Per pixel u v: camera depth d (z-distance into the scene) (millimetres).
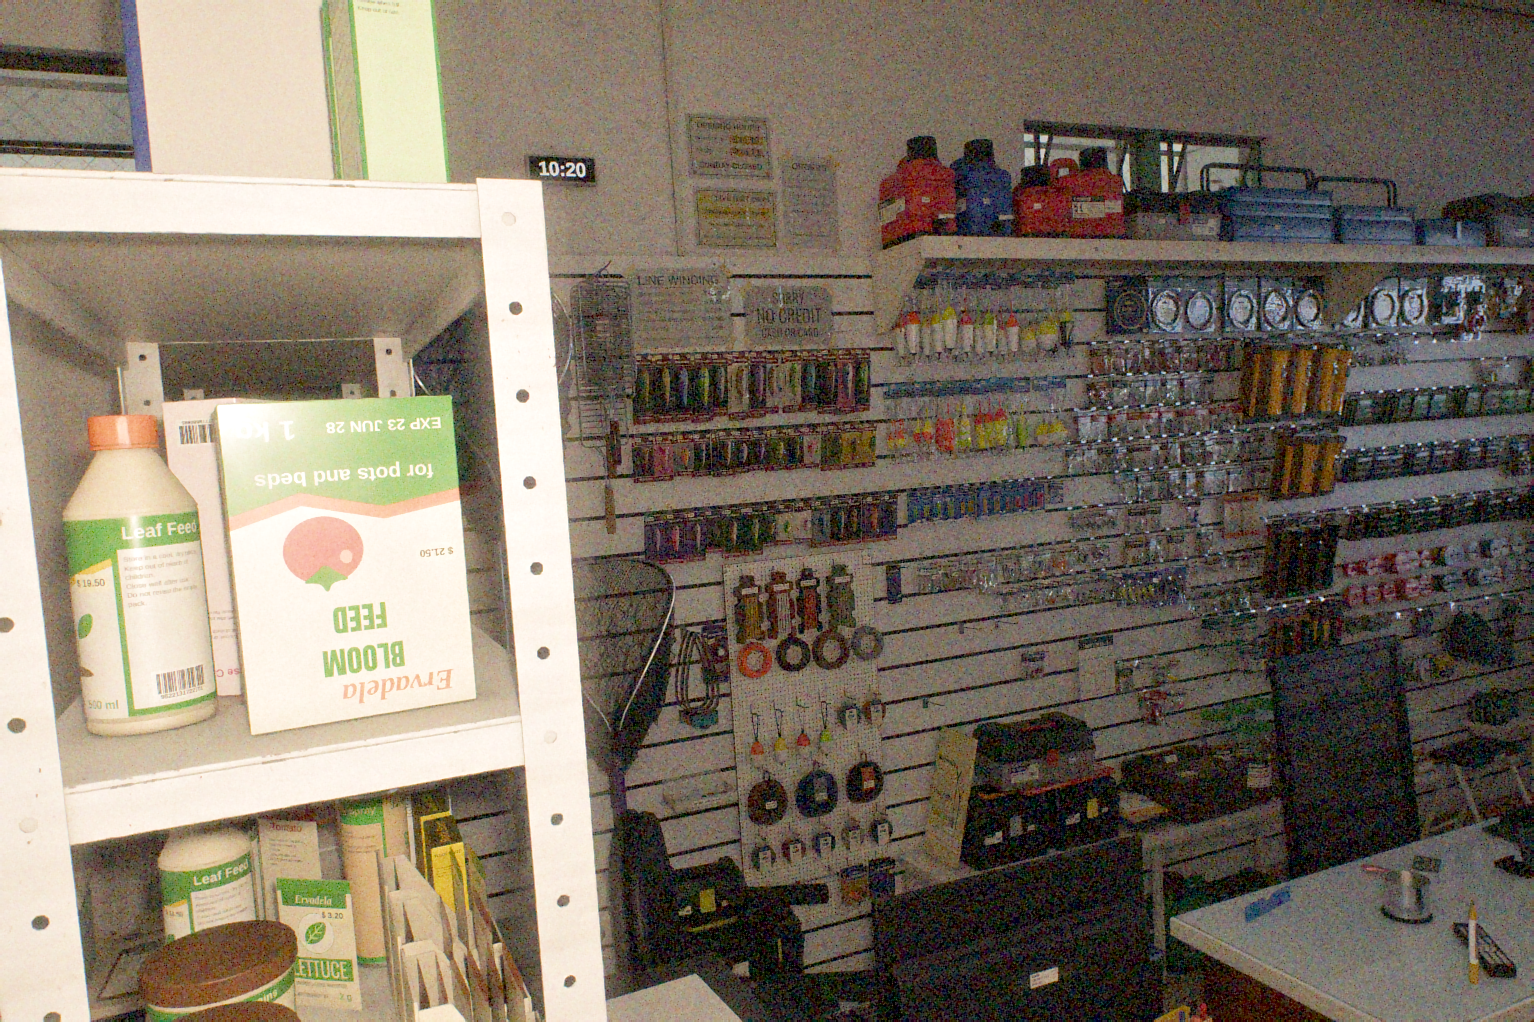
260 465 618
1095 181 3340
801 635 3252
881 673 3392
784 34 3182
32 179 527
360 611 648
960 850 3293
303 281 872
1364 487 4238
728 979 1667
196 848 911
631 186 3017
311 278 861
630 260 3005
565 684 643
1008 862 3313
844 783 3336
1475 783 4351
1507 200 4102
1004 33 3491
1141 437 3789
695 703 3144
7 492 526
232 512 612
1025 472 3579
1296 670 2811
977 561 3427
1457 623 4437
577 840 650
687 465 3056
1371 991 2020
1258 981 2263
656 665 2997
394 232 595
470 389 2847
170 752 601
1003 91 3500
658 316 3044
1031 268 3534
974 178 3165
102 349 1018
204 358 1399
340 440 638
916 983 1609
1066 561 3609
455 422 2700
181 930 909
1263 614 4049
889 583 3357
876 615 3375
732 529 3097
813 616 3231
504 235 616
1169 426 3791
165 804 563
